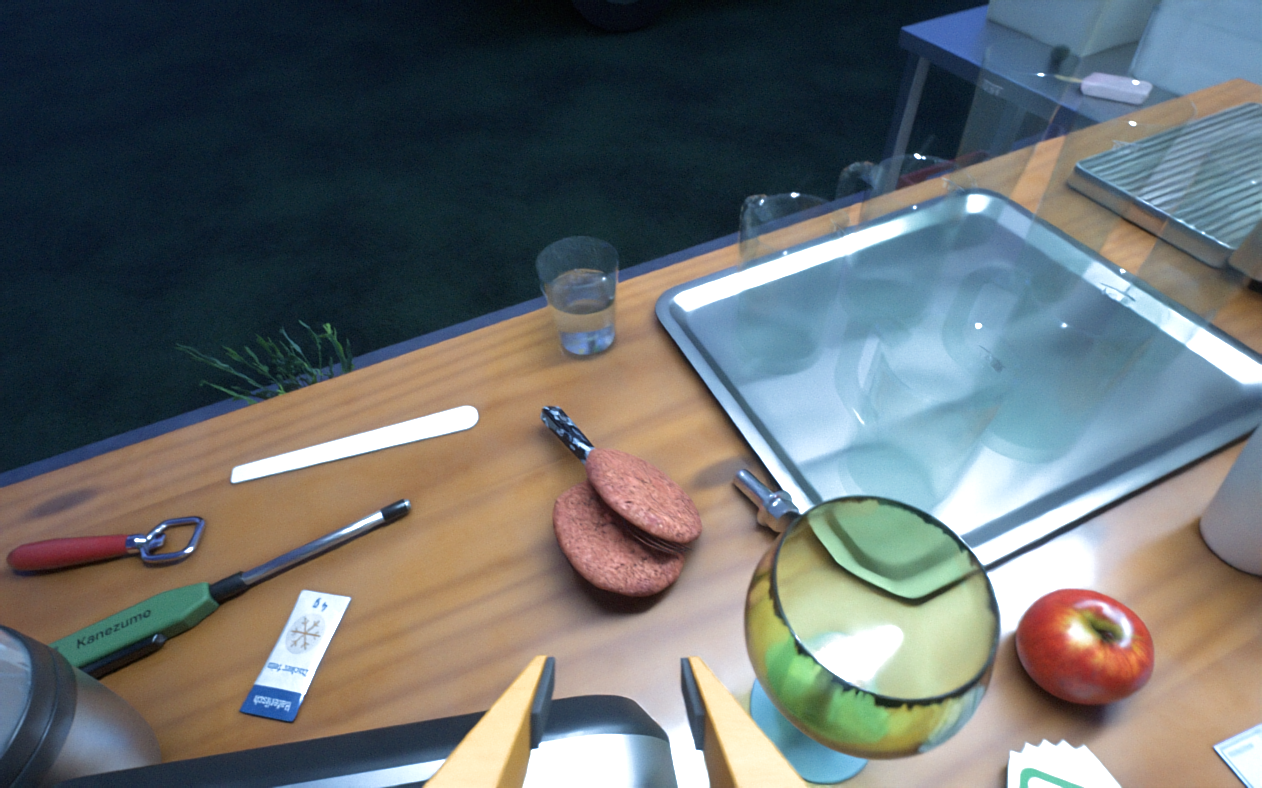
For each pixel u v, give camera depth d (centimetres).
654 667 43.0
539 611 46.1
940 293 65.2
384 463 55.7
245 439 58.6
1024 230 70.2
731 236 231.4
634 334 64.3
